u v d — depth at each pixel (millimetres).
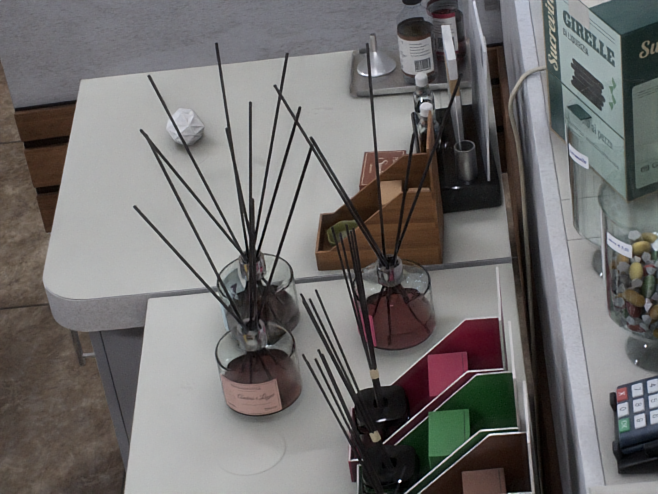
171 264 2745
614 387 2040
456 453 2172
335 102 3027
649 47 2177
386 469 2242
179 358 2577
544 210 2322
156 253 2771
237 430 2449
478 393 2243
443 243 2704
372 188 2705
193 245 2775
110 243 2805
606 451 1966
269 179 2882
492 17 3676
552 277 2277
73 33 3651
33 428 3659
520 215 3269
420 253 2658
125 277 2735
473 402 2252
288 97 3056
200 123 2963
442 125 2385
